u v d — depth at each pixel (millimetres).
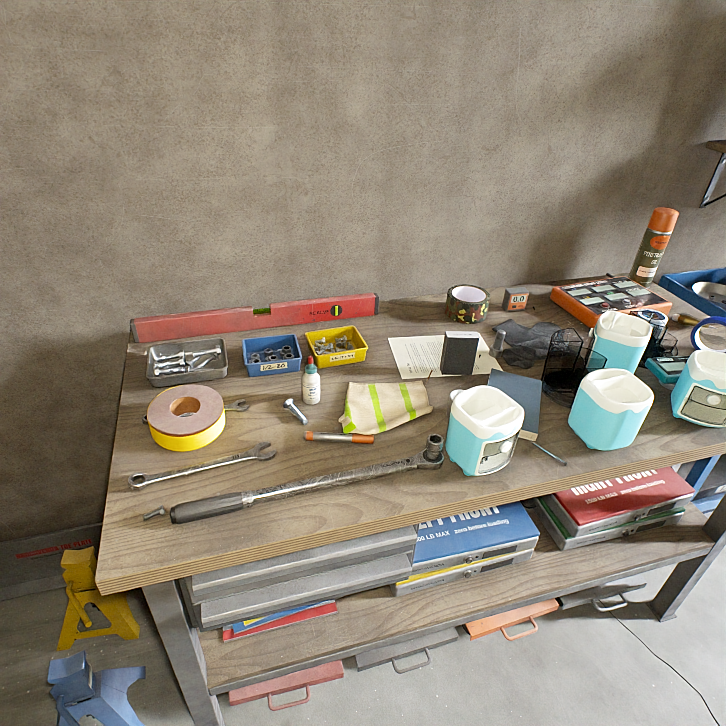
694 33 1248
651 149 1403
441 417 1024
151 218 1142
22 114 970
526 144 1292
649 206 1514
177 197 1132
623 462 938
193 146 1083
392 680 1441
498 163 1300
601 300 1356
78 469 1481
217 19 971
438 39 1097
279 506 833
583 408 940
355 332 1214
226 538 780
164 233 1169
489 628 1469
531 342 1236
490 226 1400
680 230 1602
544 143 1304
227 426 984
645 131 1366
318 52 1048
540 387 1083
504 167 1311
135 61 972
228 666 1086
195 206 1154
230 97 1050
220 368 1069
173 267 1220
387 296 1437
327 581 925
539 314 1381
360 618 1180
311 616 1173
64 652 1475
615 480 1381
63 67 947
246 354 1175
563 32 1161
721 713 1399
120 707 1276
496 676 1458
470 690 1426
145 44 962
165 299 1260
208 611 873
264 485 868
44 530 1578
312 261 1312
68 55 939
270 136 1114
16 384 1278
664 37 1233
